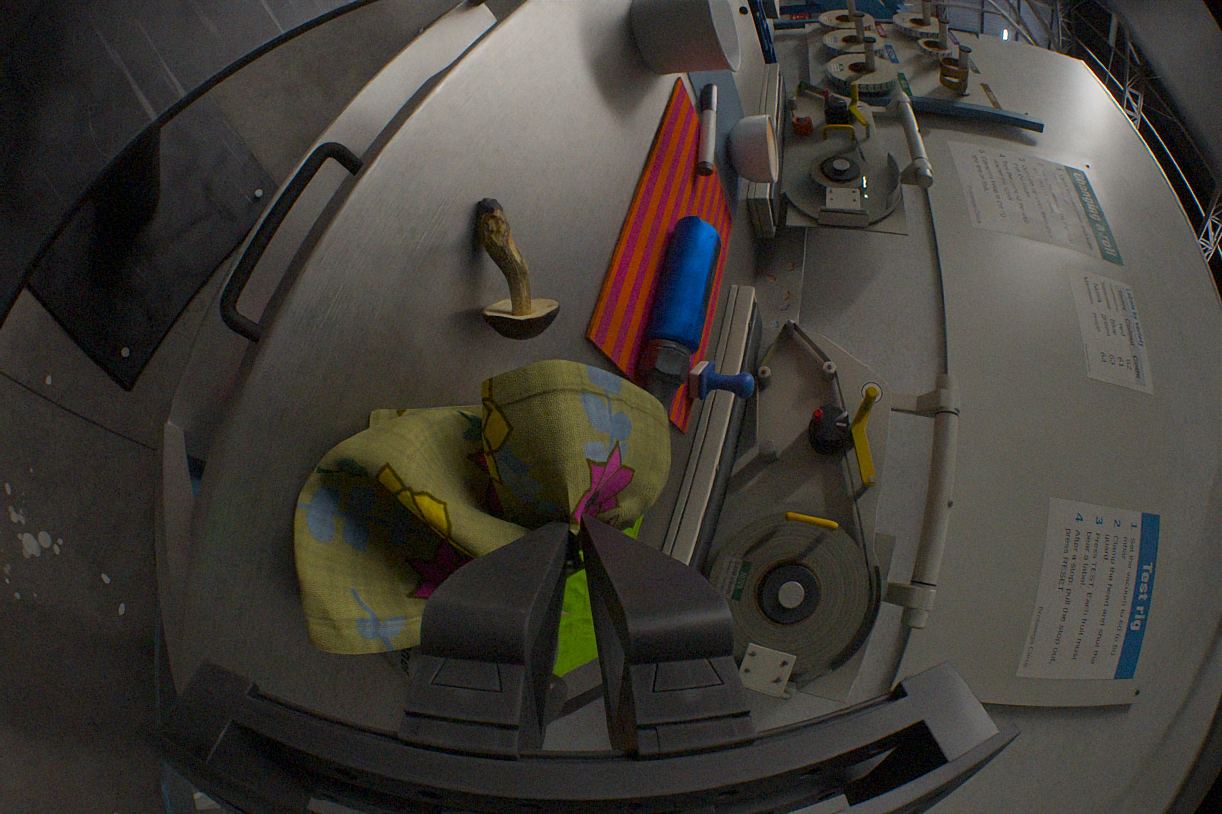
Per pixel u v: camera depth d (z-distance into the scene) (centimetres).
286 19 9.4
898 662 39.4
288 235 55.5
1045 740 19.6
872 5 95.4
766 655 38.6
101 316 37.7
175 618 12.2
